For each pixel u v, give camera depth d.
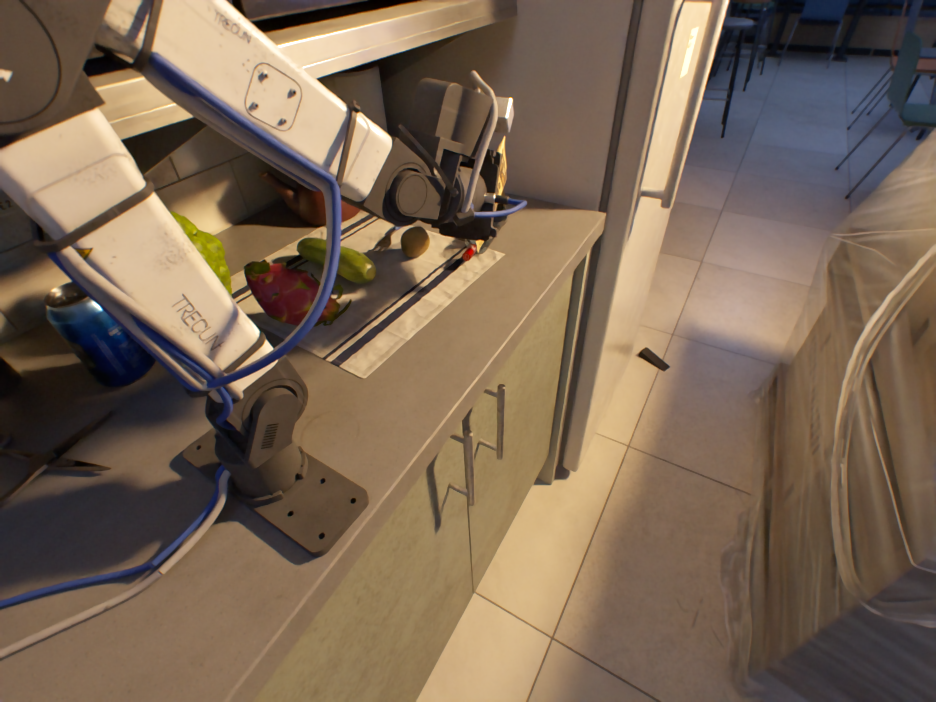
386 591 0.630
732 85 3.563
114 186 0.248
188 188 0.797
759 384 1.770
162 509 0.446
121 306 0.264
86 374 0.590
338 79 0.808
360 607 0.574
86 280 0.248
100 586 0.394
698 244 2.548
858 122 3.955
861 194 2.940
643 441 1.592
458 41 0.857
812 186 3.049
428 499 0.657
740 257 2.438
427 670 0.949
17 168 0.213
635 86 0.757
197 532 0.405
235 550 0.414
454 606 0.976
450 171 0.429
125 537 0.426
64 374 0.591
